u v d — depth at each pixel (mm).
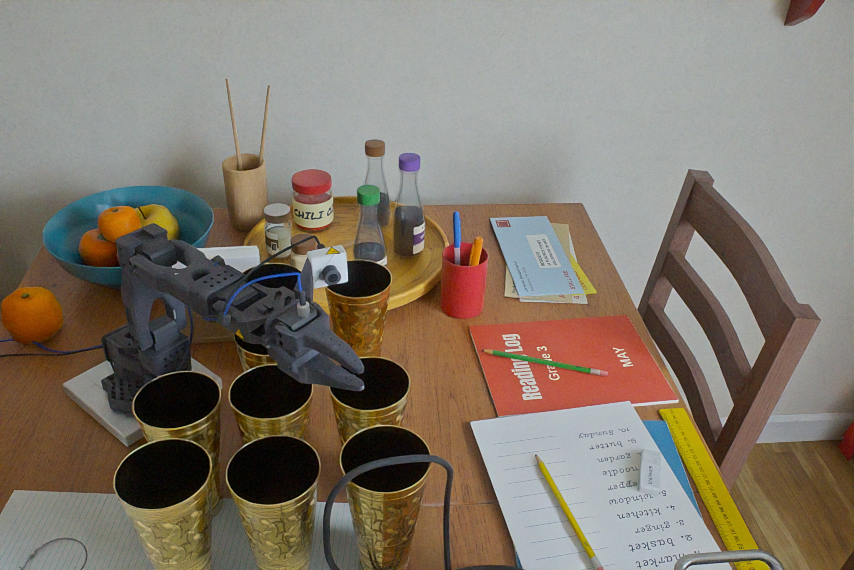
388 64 1403
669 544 855
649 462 936
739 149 1565
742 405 1068
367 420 802
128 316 885
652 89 1476
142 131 1431
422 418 1013
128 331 996
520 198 1582
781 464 1984
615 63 1441
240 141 1459
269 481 784
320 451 961
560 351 1126
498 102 1463
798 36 1444
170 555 733
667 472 940
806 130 1554
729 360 1132
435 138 1492
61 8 1300
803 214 1666
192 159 1471
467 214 1452
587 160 1548
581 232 1412
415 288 1182
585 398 1047
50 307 1088
